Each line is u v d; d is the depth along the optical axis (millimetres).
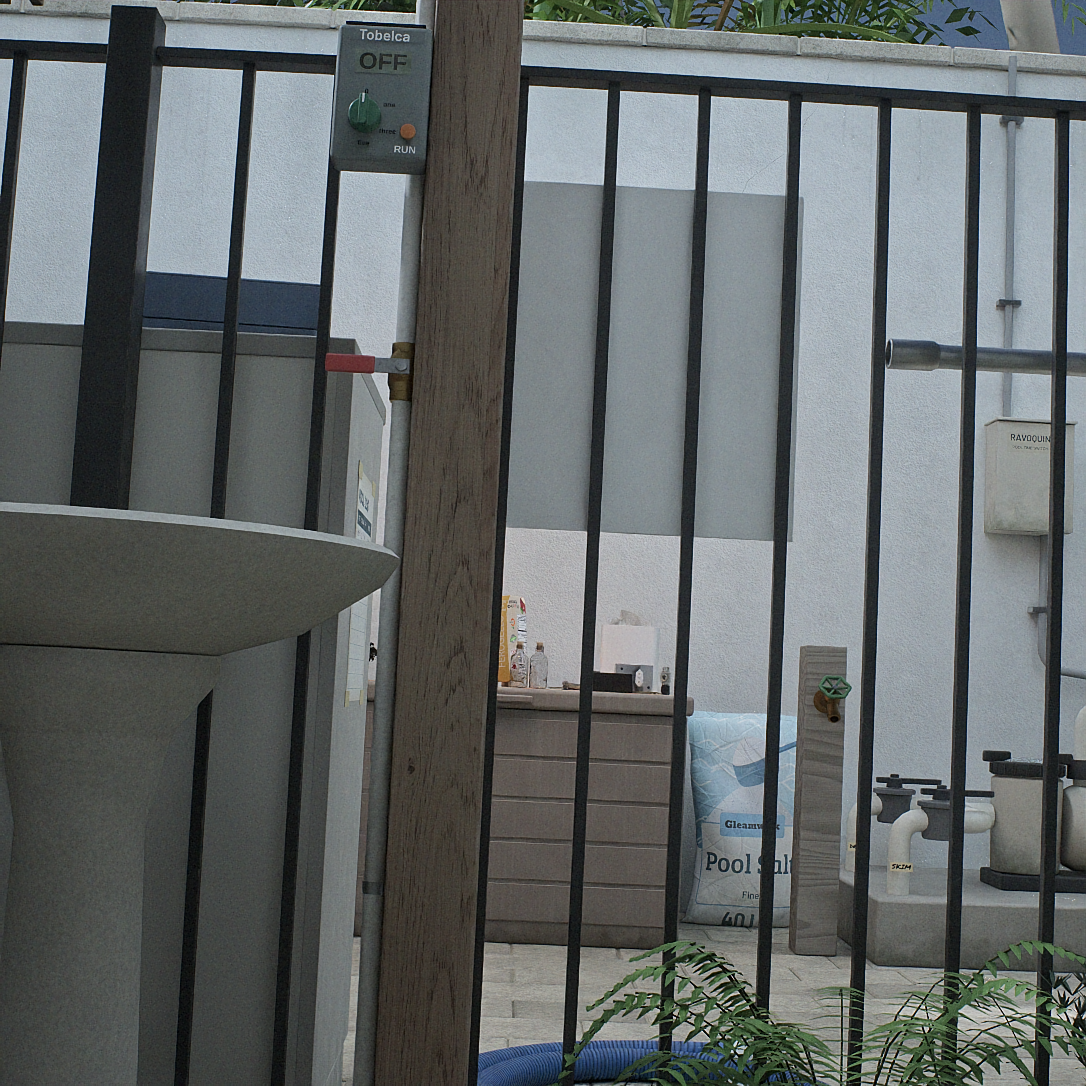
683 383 1687
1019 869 3548
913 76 4153
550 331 1689
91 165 4073
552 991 2843
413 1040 1479
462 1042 1480
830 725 3417
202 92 4098
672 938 1619
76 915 1219
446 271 1544
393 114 1543
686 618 1648
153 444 1688
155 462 1686
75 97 4088
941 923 3285
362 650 1960
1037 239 4123
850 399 4072
